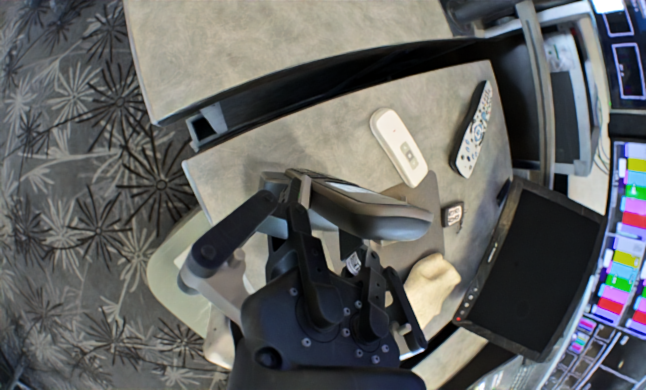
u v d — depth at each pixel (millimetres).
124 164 754
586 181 1370
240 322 68
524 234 334
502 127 431
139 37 181
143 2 171
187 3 194
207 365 977
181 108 217
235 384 54
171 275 622
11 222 455
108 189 733
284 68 253
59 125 580
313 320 78
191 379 945
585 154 372
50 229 599
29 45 370
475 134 349
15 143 443
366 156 307
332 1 259
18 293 454
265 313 71
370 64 504
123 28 639
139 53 185
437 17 329
